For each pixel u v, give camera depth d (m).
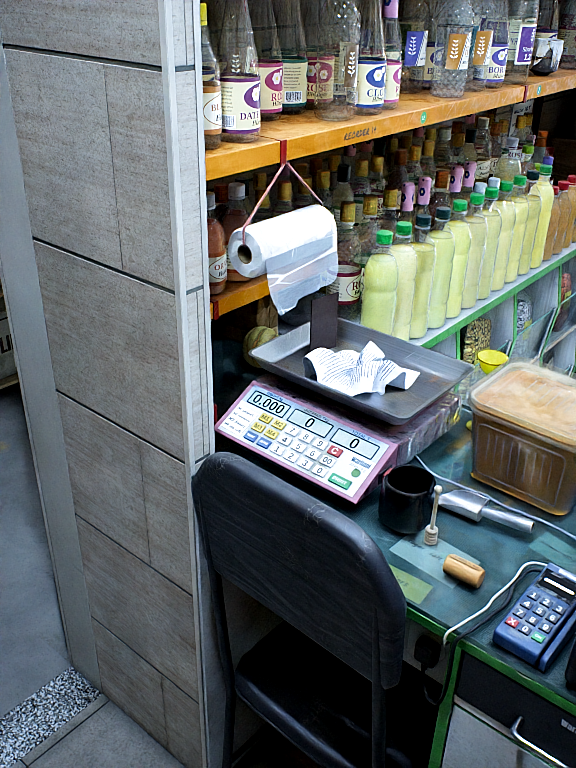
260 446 1.345
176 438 1.320
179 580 1.504
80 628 1.942
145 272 1.201
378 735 1.193
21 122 1.271
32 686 2.026
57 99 1.183
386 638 1.052
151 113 1.055
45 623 2.218
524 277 2.219
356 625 1.089
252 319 1.746
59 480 1.694
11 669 2.073
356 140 1.380
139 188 1.133
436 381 1.415
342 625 1.117
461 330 2.404
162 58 0.999
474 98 1.665
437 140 2.386
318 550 1.063
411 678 1.530
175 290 1.165
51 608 2.269
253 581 1.252
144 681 1.801
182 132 1.058
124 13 1.017
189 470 1.328
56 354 1.489
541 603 1.040
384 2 1.418
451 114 1.612
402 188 1.798
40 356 1.535
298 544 1.094
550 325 2.561
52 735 1.901
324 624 1.153
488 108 1.731
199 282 1.187
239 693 1.524
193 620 1.528
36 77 1.197
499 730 1.064
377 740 1.201
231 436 1.379
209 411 1.313
